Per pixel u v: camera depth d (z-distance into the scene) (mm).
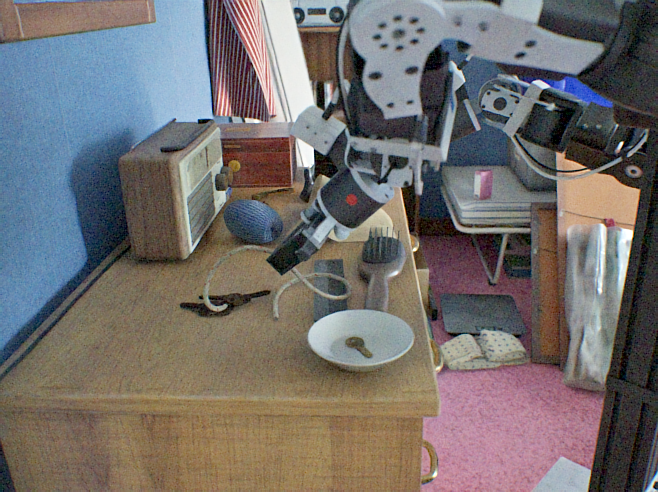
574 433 1796
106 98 950
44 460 632
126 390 589
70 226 832
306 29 2640
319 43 2925
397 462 608
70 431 616
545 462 1689
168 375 611
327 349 630
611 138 851
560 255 2219
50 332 697
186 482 633
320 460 612
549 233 2303
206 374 611
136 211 838
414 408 568
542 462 1686
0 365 670
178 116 1319
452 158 3130
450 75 490
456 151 3115
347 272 828
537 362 2120
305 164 1913
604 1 405
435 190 3198
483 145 3096
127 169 816
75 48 847
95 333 692
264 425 600
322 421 594
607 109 860
